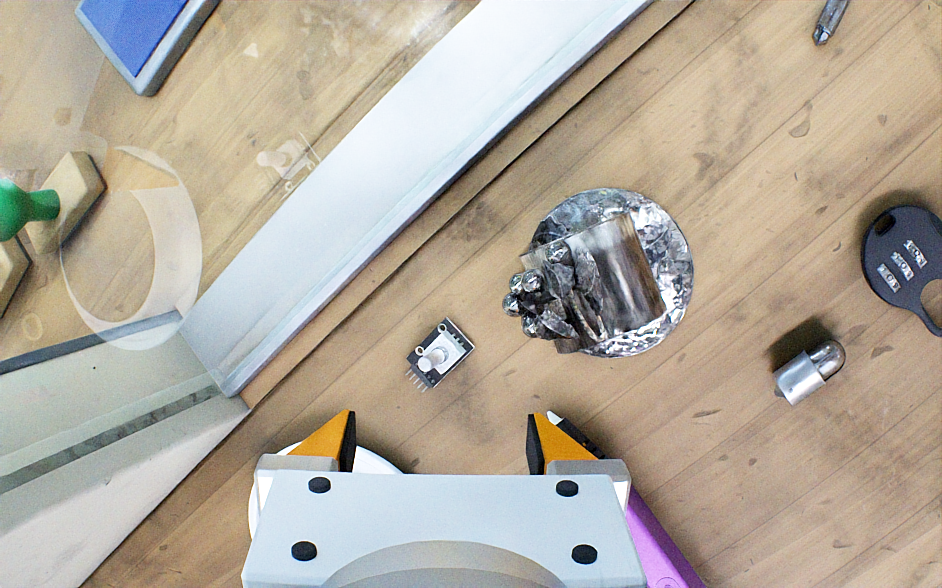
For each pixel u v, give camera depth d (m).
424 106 0.306
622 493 0.215
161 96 0.357
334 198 0.325
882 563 0.286
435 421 0.339
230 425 0.364
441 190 0.315
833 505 0.290
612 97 0.293
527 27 0.288
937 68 0.249
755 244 0.285
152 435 0.305
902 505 0.280
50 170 0.391
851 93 0.263
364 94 0.324
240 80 0.341
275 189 0.344
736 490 0.302
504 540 0.175
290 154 0.339
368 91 0.323
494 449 0.332
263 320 0.346
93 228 0.385
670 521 0.313
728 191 0.285
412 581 0.133
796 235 0.279
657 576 0.297
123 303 0.386
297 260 0.335
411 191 0.314
